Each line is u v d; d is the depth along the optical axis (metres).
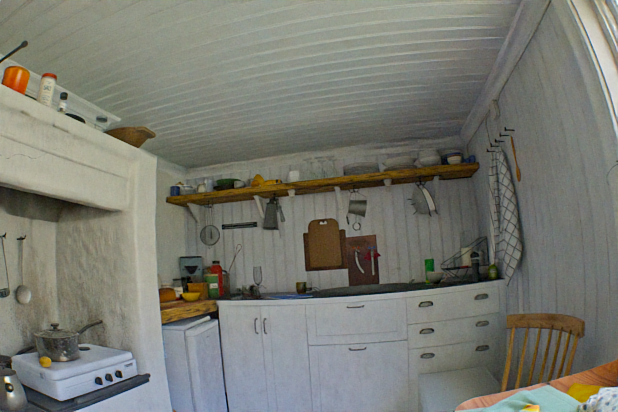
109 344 1.507
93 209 1.644
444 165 2.455
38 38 1.061
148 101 1.804
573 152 1.040
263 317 2.271
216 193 2.817
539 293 1.427
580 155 0.991
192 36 1.299
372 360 2.081
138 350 1.466
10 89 0.874
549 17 0.991
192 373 1.810
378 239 2.776
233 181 2.901
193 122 2.160
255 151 2.838
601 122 0.802
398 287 2.295
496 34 1.324
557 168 1.191
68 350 1.139
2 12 0.838
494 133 1.971
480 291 1.992
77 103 1.626
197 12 1.155
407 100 2.042
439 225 2.683
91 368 1.145
